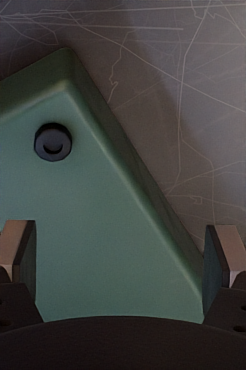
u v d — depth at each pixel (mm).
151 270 311
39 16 291
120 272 310
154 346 81
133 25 295
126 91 307
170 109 312
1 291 151
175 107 312
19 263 184
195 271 316
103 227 300
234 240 204
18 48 297
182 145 320
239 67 305
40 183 289
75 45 297
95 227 300
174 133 317
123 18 294
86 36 296
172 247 307
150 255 307
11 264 184
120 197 294
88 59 300
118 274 311
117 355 79
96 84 305
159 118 314
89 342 81
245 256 193
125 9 292
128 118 313
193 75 306
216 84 308
